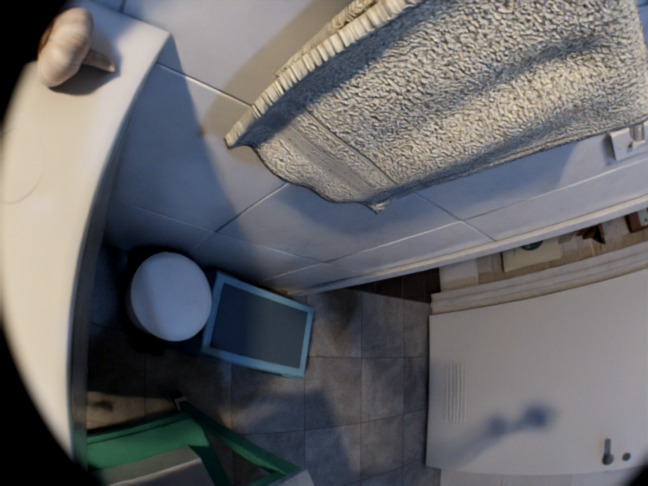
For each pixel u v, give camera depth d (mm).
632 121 190
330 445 1138
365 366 1397
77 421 177
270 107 202
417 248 752
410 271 888
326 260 844
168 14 202
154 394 759
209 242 734
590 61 153
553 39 141
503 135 212
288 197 524
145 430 547
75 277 139
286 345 931
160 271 652
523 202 529
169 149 387
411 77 183
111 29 173
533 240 667
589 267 1283
